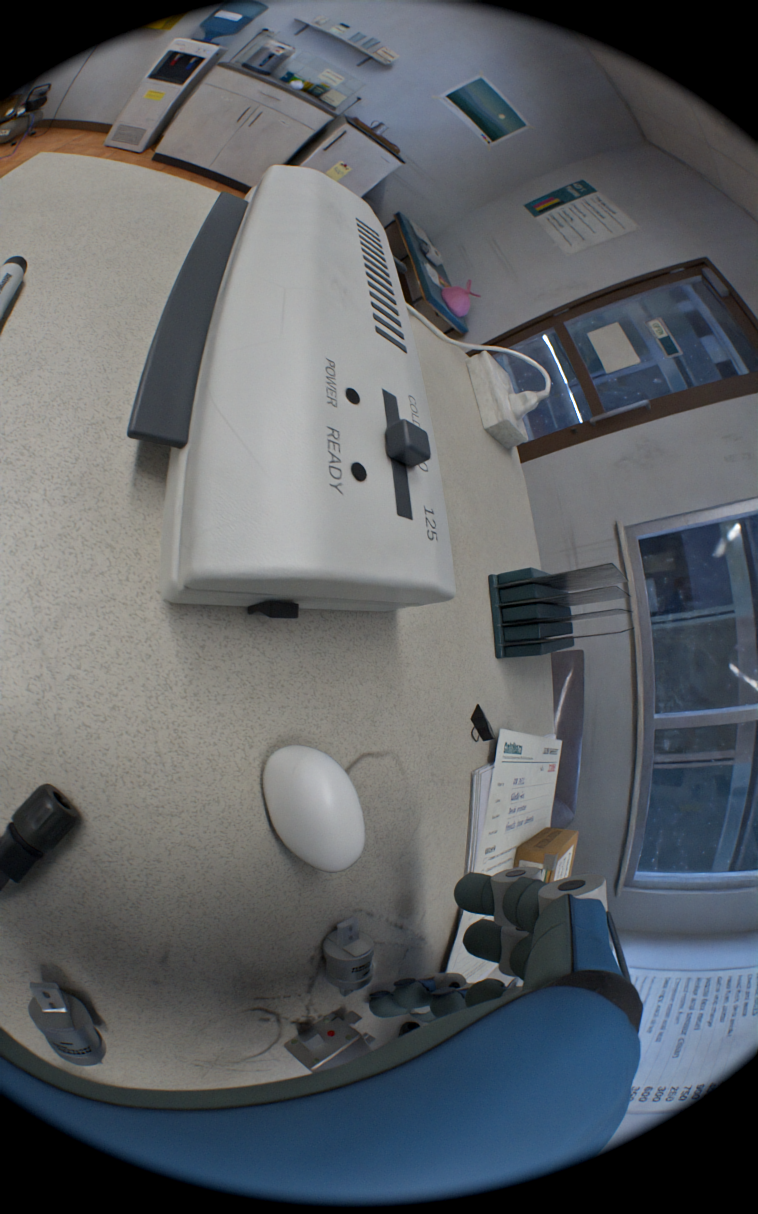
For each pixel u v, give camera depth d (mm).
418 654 242
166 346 113
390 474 133
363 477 121
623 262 1055
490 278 1723
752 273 479
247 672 158
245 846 139
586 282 1259
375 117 912
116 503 127
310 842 119
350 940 146
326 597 140
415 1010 143
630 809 1141
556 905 78
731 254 523
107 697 115
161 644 134
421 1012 143
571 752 1118
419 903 208
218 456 100
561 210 1217
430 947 209
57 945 67
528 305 1557
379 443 131
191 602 131
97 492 121
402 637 233
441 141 1089
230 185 1231
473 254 1796
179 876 115
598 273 1190
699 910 705
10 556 95
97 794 104
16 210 61
